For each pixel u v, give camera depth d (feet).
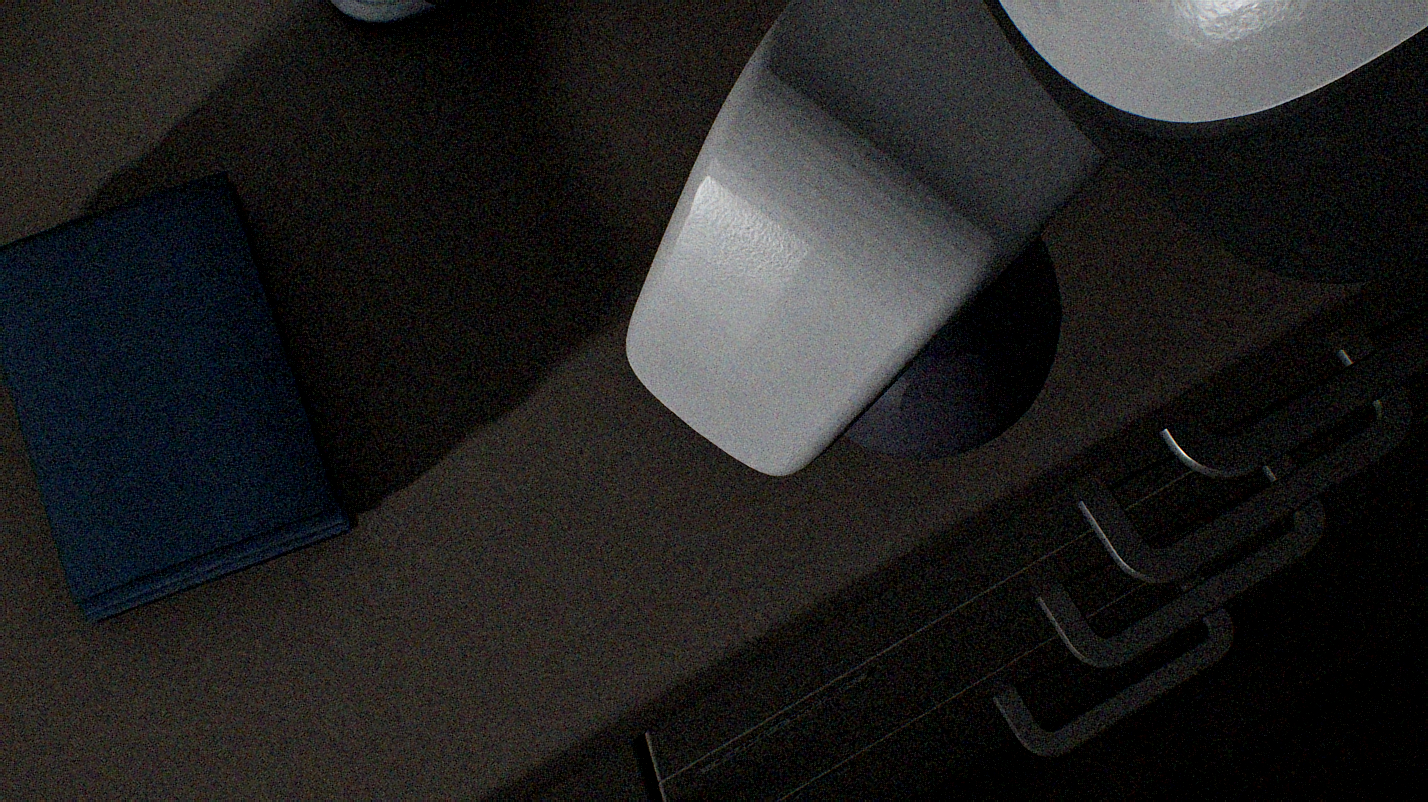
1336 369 2.840
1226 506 3.317
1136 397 1.947
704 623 1.898
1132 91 0.807
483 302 1.981
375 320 1.978
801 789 3.489
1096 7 0.797
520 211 2.004
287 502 1.870
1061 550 2.910
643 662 1.889
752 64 1.266
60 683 1.893
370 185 2.013
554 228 1.999
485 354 1.967
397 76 2.042
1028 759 4.750
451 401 1.956
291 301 1.984
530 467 1.938
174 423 1.893
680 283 1.326
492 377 1.961
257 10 2.063
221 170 2.020
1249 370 2.031
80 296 1.921
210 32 2.057
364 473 1.939
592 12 2.056
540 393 1.956
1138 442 2.045
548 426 1.948
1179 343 1.959
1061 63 0.832
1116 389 1.948
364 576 1.914
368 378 1.963
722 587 1.906
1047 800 4.726
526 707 1.881
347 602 1.908
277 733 1.878
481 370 1.963
